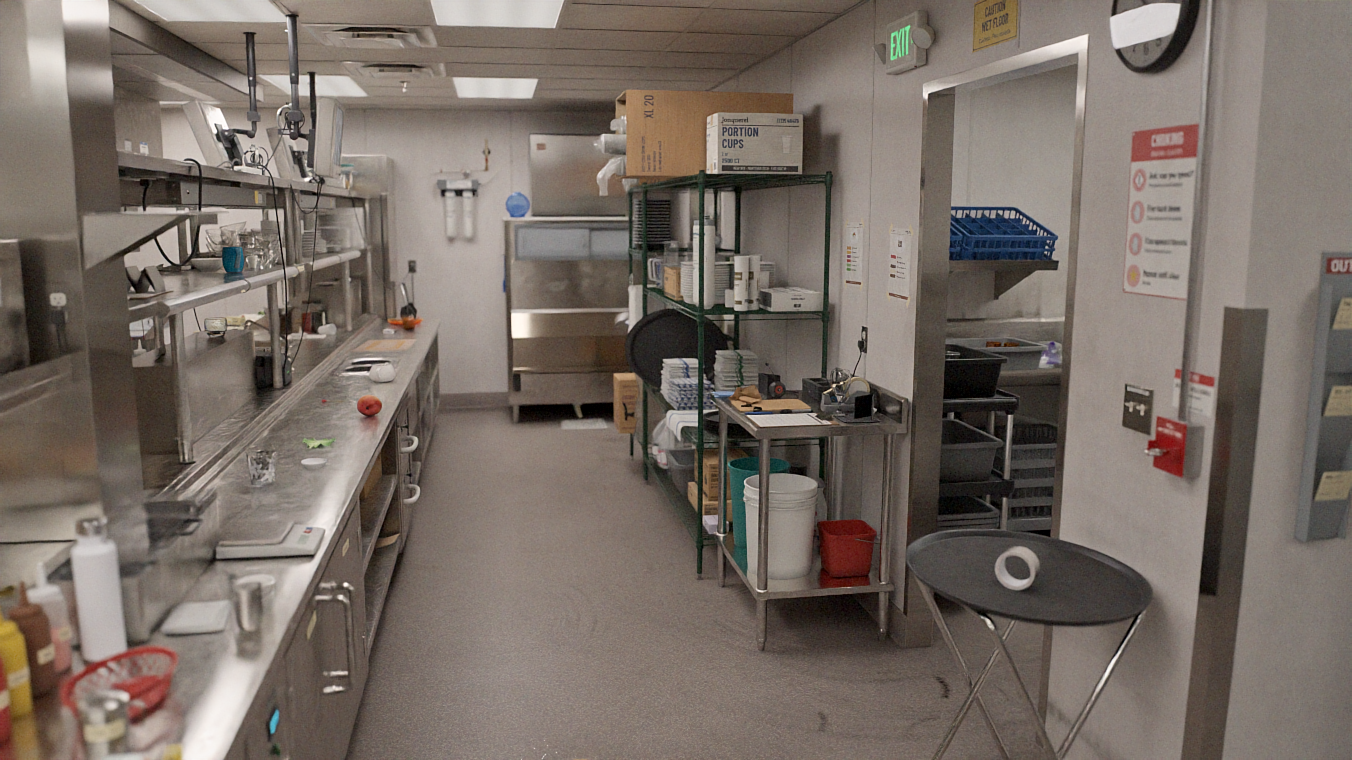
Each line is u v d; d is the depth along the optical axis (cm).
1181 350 235.3
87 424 239.9
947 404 414.1
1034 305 584.7
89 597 183.9
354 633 281.1
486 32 502.9
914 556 268.7
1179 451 227.9
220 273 428.2
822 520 461.5
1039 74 563.4
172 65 519.5
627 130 473.4
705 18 468.0
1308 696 233.9
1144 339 249.1
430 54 570.8
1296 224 213.5
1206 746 230.6
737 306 473.8
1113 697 265.0
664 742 331.4
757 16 462.6
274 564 243.5
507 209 891.6
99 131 246.8
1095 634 272.9
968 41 337.0
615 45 543.3
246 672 185.3
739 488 443.8
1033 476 519.7
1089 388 273.5
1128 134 252.8
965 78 339.3
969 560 265.3
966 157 563.8
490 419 858.4
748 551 418.3
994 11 318.2
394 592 463.3
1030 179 572.2
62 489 241.0
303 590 226.8
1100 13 262.5
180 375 315.8
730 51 562.8
